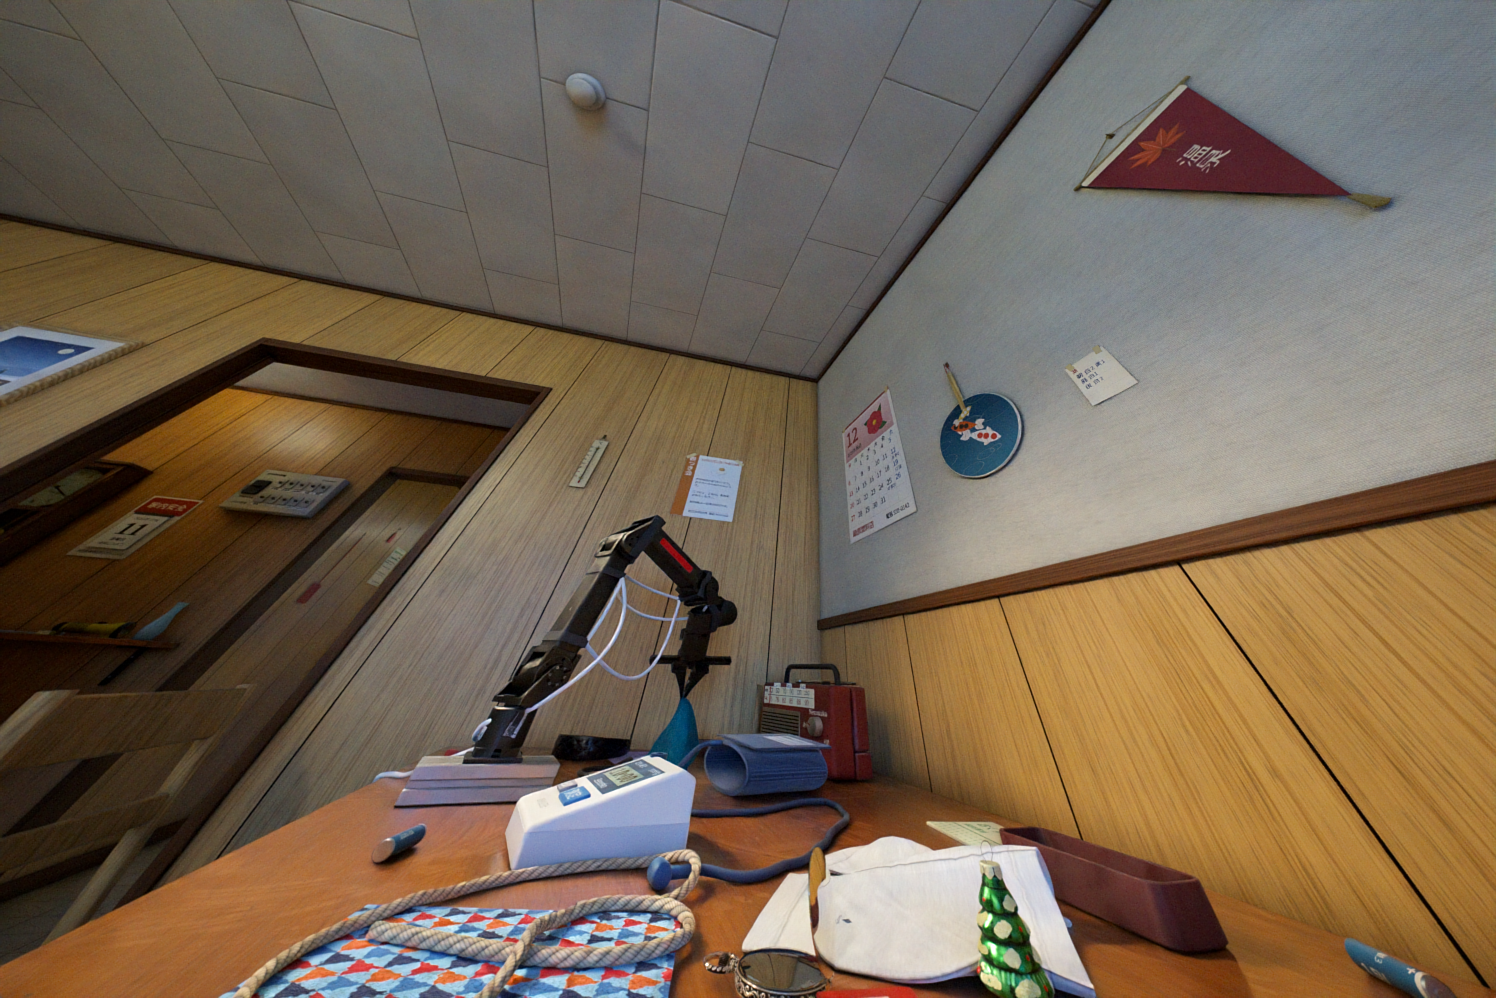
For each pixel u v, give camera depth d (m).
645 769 0.441
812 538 1.502
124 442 1.212
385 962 0.223
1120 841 0.453
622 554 0.817
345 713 0.874
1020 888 0.309
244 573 1.908
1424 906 0.291
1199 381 0.532
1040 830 0.408
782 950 0.236
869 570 1.117
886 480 1.189
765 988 0.209
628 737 0.965
